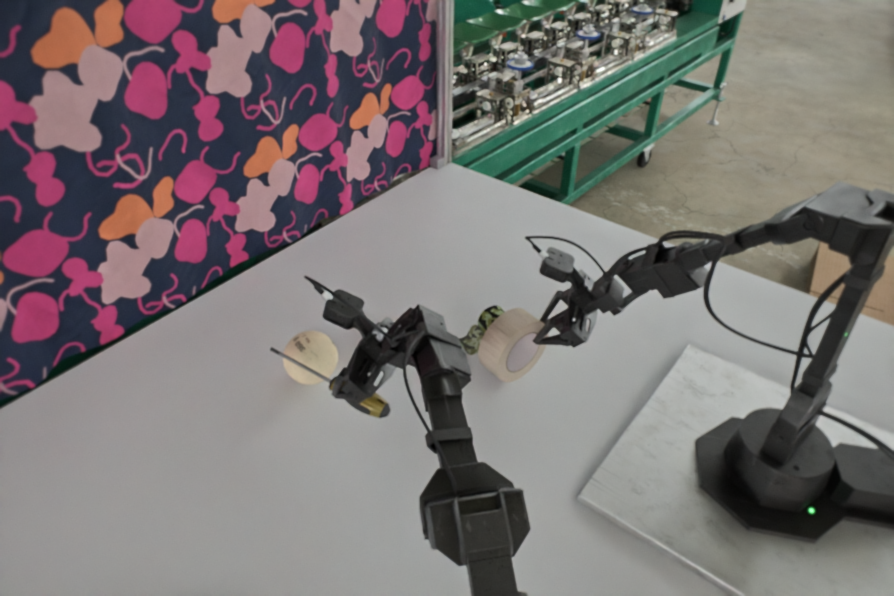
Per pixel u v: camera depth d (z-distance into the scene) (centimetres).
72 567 86.0
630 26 268.9
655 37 291.4
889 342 122.3
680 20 319.2
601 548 88.8
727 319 127.1
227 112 121.3
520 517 62.5
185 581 84.7
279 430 104.4
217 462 99.4
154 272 121.7
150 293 123.7
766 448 89.2
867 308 228.3
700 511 91.7
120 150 107.0
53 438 102.8
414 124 165.9
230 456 100.3
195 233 127.5
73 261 109.3
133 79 106.2
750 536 88.8
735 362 117.7
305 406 108.4
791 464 88.2
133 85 106.6
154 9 104.3
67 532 90.0
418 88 160.7
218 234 132.8
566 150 255.5
